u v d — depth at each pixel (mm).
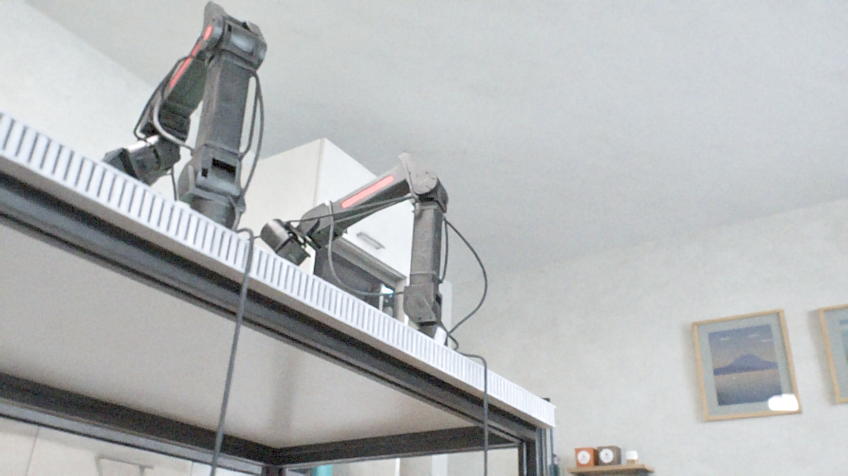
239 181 1078
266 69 2982
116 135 2916
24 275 1033
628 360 3932
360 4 2650
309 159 2949
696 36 2729
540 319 4312
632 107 3100
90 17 2774
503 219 3981
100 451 1899
